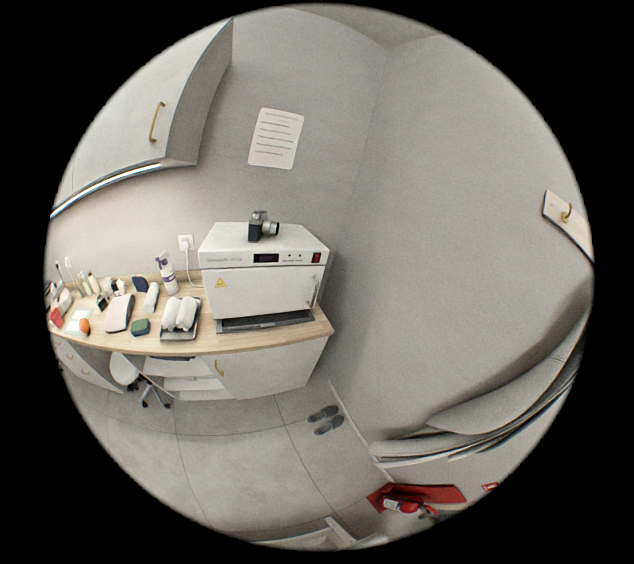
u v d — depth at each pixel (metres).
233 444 0.538
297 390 1.079
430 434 0.308
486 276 0.280
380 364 0.679
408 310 0.554
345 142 0.612
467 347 0.319
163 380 0.500
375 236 0.695
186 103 0.125
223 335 0.488
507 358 0.177
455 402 0.298
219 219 0.605
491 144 0.142
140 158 0.129
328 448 0.673
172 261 0.578
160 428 0.329
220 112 0.308
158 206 0.408
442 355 0.401
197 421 0.568
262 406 0.883
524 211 0.130
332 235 0.931
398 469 0.369
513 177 0.127
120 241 0.337
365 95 0.437
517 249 0.177
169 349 0.345
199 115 0.232
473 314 0.317
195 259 0.644
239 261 0.420
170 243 0.530
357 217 0.794
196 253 0.632
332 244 0.970
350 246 0.870
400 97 0.339
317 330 0.630
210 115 0.296
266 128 0.446
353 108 0.487
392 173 0.546
